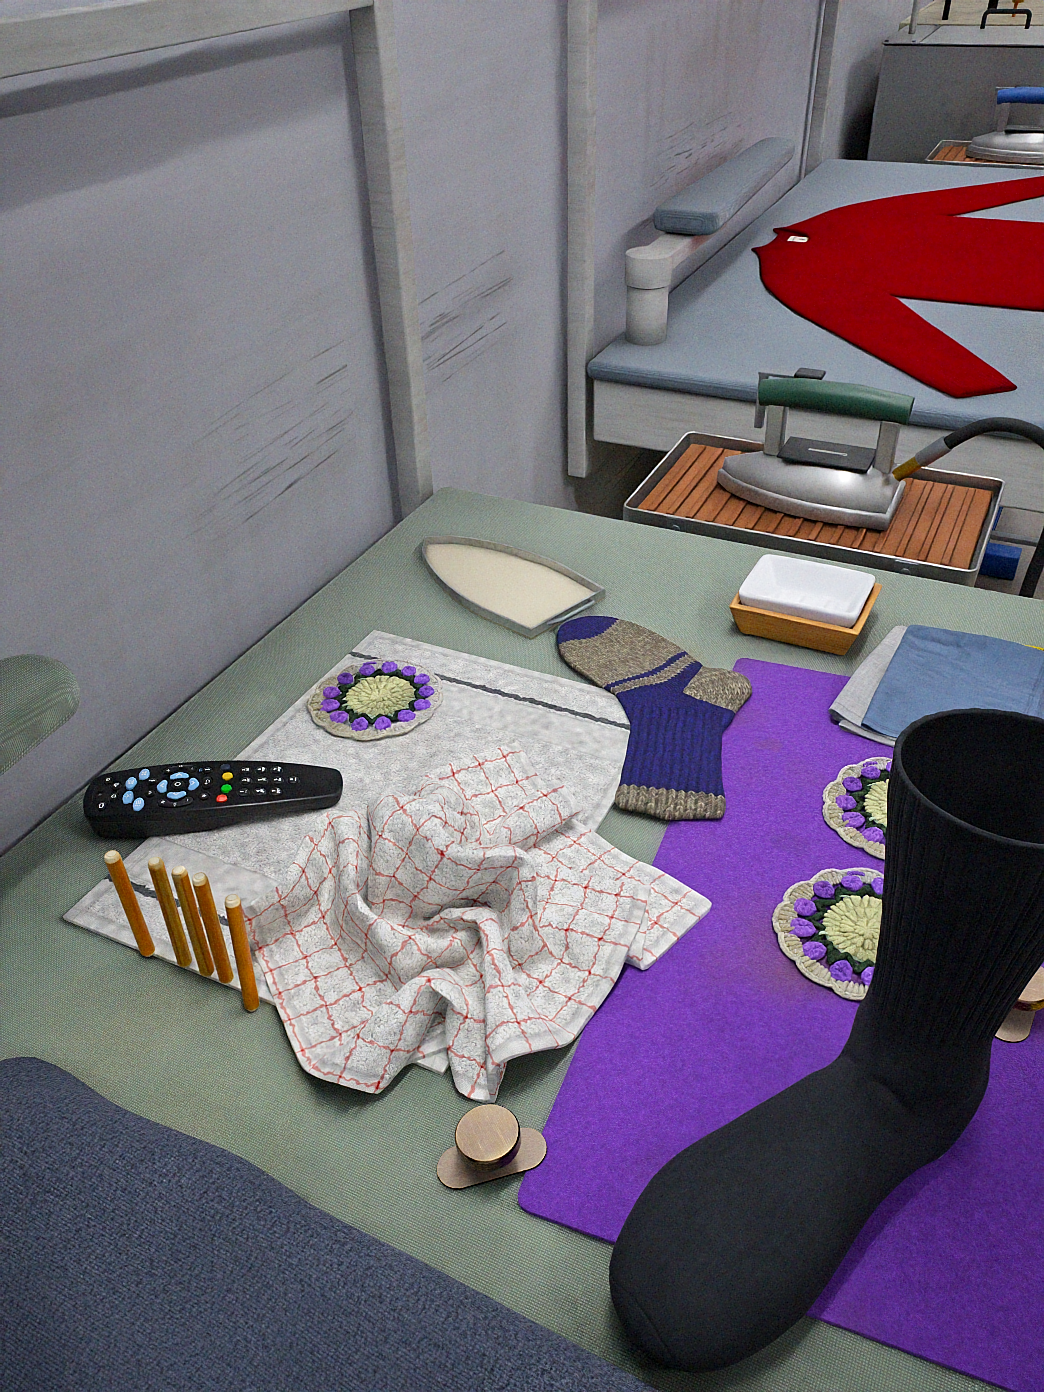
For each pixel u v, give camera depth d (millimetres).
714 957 781
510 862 763
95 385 931
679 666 1050
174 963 791
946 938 538
